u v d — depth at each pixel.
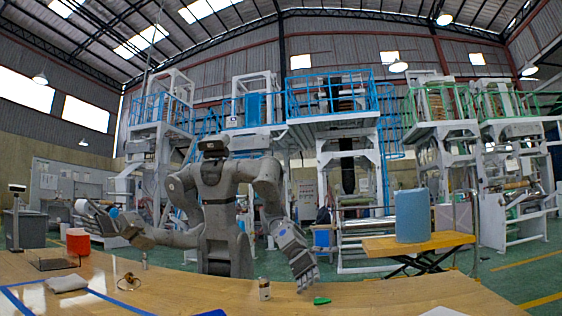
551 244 1.929
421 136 5.594
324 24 10.551
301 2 10.614
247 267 1.011
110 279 0.649
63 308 0.373
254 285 0.740
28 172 7.008
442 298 0.459
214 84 11.240
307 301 0.590
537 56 6.009
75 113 9.770
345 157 5.923
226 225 0.997
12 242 1.450
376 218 3.115
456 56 8.684
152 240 0.877
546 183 3.576
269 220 1.081
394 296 0.543
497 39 8.218
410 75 9.087
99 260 0.850
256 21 11.348
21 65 6.609
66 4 6.253
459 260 2.568
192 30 11.021
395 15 9.665
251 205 4.400
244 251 1.004
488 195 2.843
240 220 3.810
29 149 7.126
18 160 6.573
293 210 12.767
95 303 0.449
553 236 2.170
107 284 0.599
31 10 5.956
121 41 9.853
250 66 11.049
